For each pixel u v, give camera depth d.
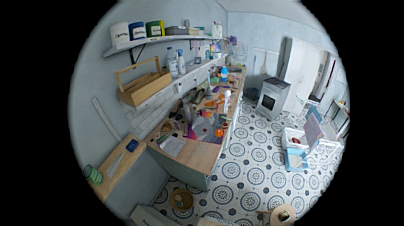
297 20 1.307
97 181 0.273
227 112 1.084
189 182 1.073
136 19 0.429
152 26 0.422
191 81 1.389
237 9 1.745
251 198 1.013
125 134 0.614
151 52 0.677
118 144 0.555
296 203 0.757
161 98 0.935
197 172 0.641
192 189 1.170
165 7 0.583
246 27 2.096
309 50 1.391
